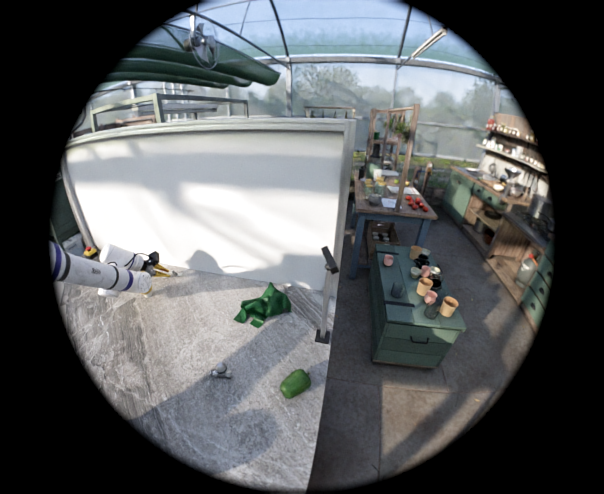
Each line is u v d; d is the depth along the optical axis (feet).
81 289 3.740
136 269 3.552
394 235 8.537
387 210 6.767
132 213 4.091
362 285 8.053
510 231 8.535
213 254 4.106
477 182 10.290
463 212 11.646
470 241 10.889
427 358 4.884
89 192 4.120
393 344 4.848
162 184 3.597
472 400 4.380
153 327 3.166
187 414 2.168
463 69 10.708
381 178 8.213
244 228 3.661
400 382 4.987
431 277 5.216
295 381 2.346
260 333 3.173
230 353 2.879
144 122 15.861
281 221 3.441
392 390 4.830
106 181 3.859
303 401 2.370
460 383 4.813
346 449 3.808
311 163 2.913
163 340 2.984
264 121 2.656
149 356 2.744
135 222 4.190
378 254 6.536
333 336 6.190
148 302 3.605
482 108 21.549
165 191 3.653
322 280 3.834
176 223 3.944
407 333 4.598
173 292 3.849
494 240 8.848
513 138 9.658
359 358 5.592
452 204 13.045
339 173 2.897
